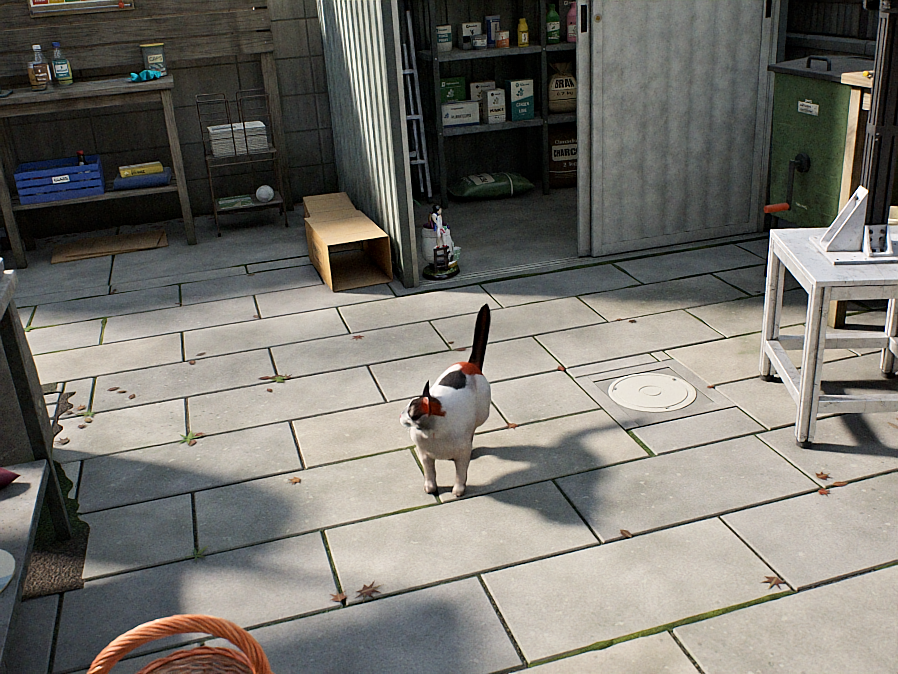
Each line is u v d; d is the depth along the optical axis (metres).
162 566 2.070
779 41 3.797
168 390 2.948
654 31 3.633
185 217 4.452
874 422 2.480
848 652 1.690
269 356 3.157
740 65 3.804
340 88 4.440
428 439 2.207
